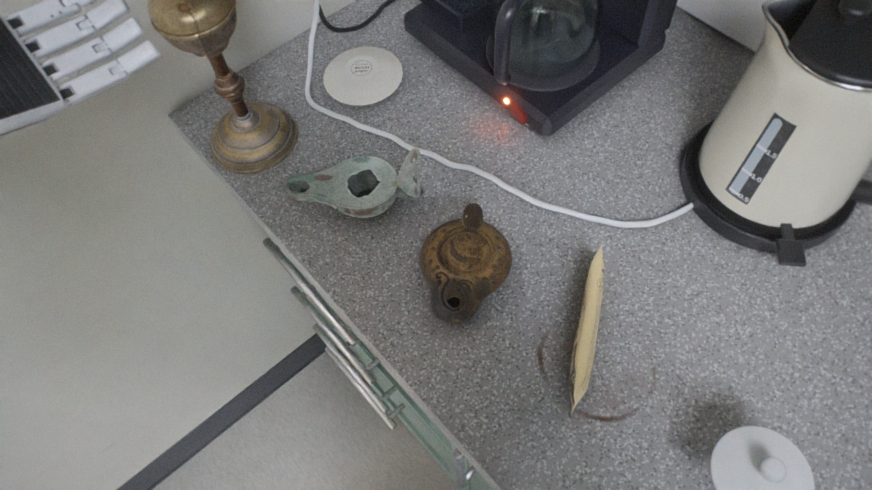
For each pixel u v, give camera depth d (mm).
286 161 788
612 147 769
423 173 767
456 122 803
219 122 799
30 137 754
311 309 966
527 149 775
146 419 1301
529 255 703
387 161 779
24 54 473
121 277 999
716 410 608
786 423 599
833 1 557
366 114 818
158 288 1072
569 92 764
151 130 861
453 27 830
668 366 632
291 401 1578
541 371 637
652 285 676
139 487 1452
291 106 833
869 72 517
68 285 938
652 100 802
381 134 794
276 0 862
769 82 574
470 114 808
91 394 1133
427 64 856
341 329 791
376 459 1497
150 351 1167
